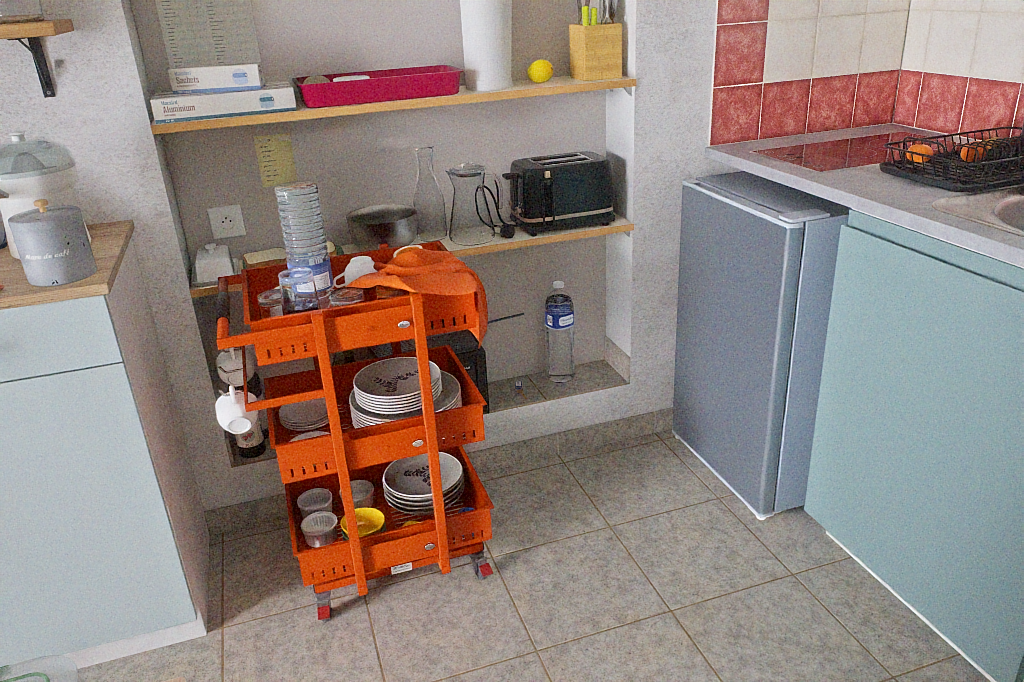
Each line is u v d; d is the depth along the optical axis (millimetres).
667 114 2144
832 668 1672
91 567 1636
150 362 1775
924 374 1567
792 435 2023
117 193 1790
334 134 2063
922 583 1676
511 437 2395
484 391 2287
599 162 2139
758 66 2166
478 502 2020
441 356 2067
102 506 1592
